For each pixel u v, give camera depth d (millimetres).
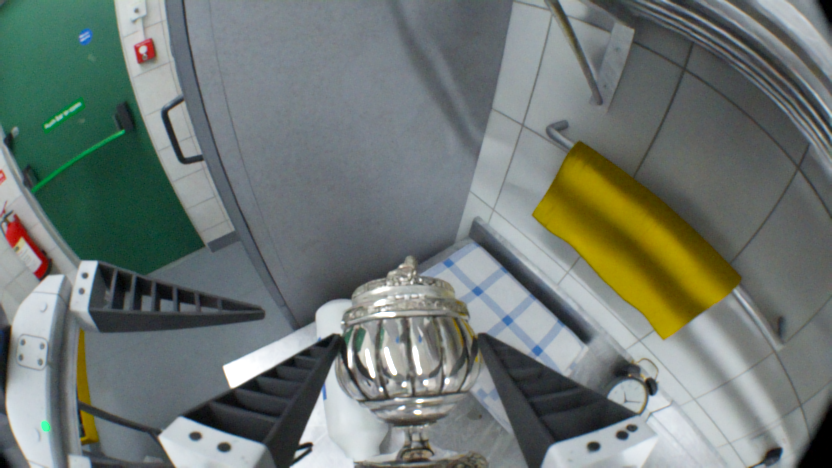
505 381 101
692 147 228
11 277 492
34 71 352
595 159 301
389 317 146
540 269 537
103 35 579
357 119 338
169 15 143
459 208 646
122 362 972
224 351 1194
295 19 216
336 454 329
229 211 305
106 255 1129
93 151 779
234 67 212
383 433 316
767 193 143
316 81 274
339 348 152
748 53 59
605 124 326
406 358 129
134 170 1060
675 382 305
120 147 941
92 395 740
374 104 339
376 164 407
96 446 526
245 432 71
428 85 369
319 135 320
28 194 554
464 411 392
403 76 336
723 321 222
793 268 107
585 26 281
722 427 186
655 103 252
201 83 200
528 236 534
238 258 1615
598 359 446
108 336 1045
